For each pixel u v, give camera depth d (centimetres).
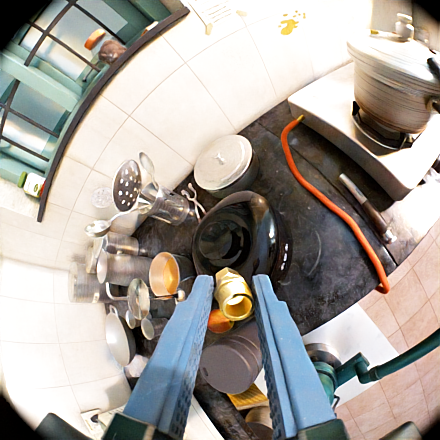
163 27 17.1
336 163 34.8
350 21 20.3
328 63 37.9
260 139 47.8
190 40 22.9
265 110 49.5
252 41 27.4
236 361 13.9
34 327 26.9
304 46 30.9
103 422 12.6
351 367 20.4
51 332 33.3
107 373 42.6
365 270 26.3
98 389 32.7
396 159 20.6
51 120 32.2
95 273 52.8
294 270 33.6
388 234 23.9
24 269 35.4
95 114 26.3
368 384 20.3
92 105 24.1
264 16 20.9
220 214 28.7
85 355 40.6
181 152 49.5
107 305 66.7
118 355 46.8
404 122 14.9
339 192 33.4
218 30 22.5
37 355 20.4
